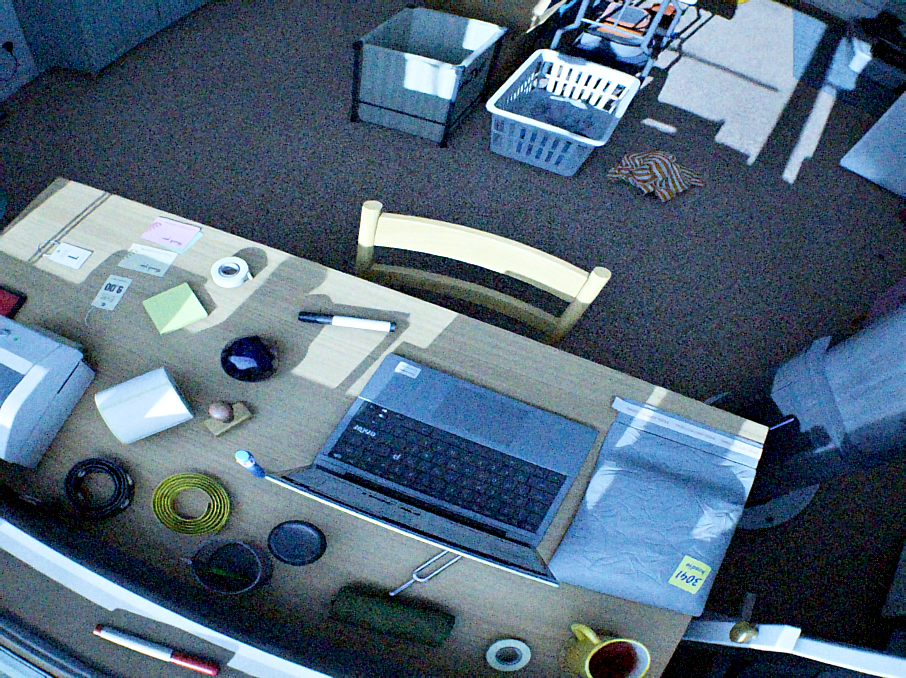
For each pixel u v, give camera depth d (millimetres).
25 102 2074
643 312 1909
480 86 2147
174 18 2240
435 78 1838
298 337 943
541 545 843
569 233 2013
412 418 893
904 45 2850
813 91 2710
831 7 3302
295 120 2122
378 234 1058
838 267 2123
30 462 770
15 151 1945
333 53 2337
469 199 2029
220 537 794
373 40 1819
